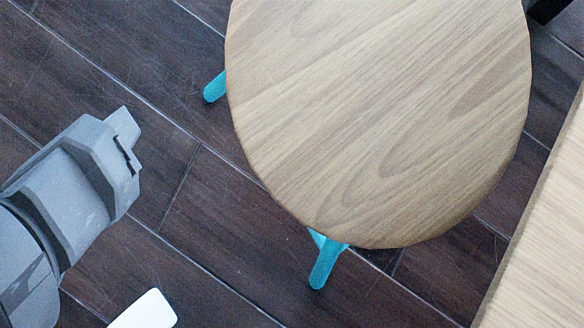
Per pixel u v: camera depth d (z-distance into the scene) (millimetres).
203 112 1535
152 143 1524
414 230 1069
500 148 1086
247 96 1079
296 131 1078
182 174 1520
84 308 1483
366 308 1508
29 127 1516
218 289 1499
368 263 1518
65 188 630
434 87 1095
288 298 1504
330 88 1089
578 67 1579
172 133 1528
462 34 1104
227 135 1532
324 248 1317
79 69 1532
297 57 1090
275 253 1512
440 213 1073
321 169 1074
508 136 1089
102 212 644
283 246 1514
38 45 1534
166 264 1500
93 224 636
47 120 1519
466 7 1108
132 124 727
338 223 1065
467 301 1518
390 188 1075
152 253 1501
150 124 1527
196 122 1532
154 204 1511
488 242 1532
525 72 1100
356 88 1091
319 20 1097
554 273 770
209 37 1551
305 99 1084
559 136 803
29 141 1513
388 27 1102
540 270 770
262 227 1516
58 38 1537
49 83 1527
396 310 1510
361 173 1076
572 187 780
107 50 1539
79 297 1485
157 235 1505
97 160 634
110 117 717
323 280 1442
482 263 1527
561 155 784
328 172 1074
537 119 1563
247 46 1086
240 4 1092
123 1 1551
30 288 591
